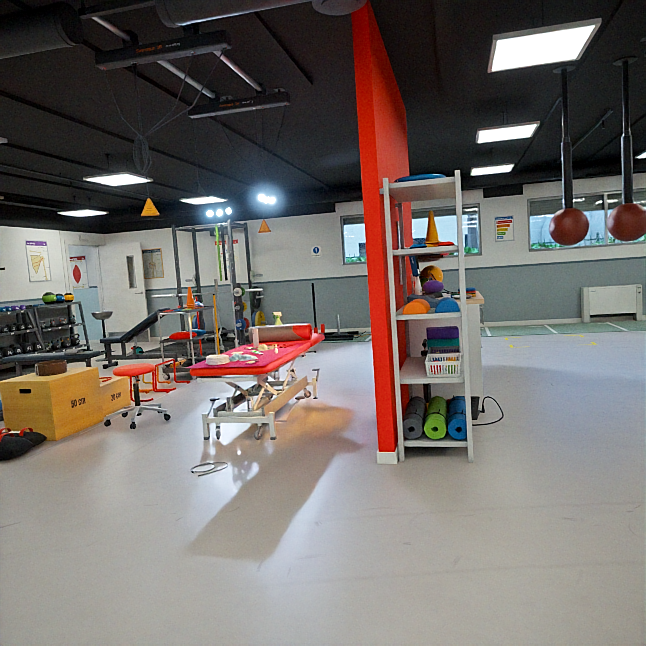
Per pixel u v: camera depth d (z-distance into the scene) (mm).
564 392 4938
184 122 5574
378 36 3652
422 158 8359
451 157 8227
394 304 3385
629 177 4694
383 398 3431
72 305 10696
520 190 9842
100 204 10758
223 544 2565
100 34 3497
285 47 3892
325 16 3466
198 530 2726
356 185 10485
